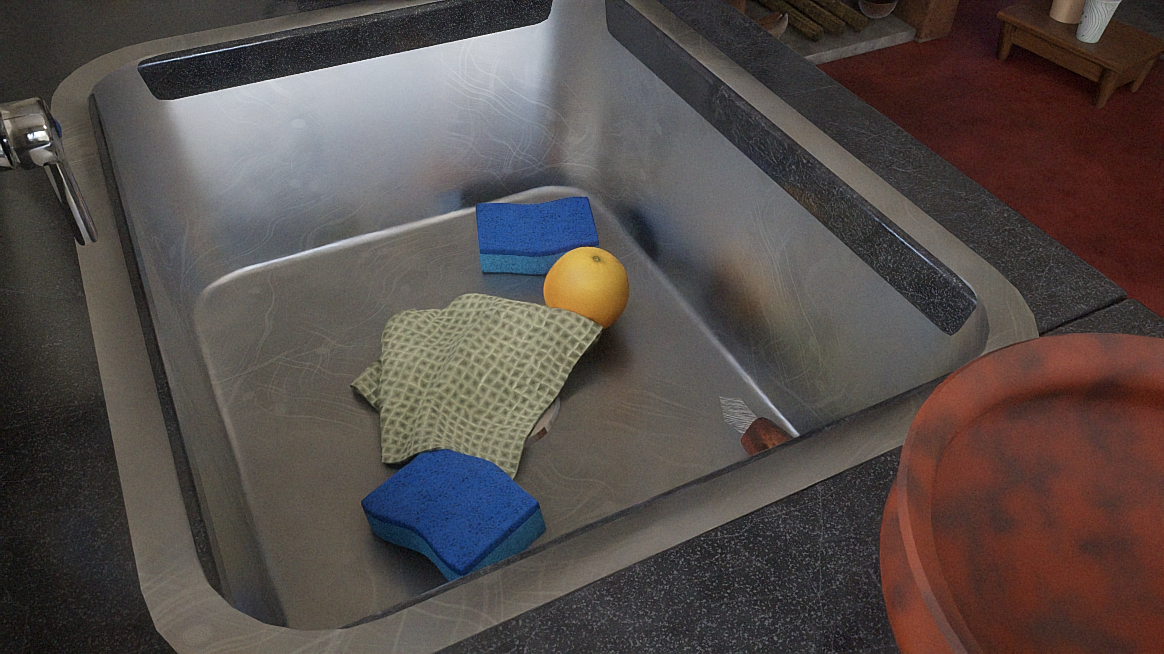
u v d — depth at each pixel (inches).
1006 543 14.04
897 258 20.79
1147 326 18.56
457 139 31.51
